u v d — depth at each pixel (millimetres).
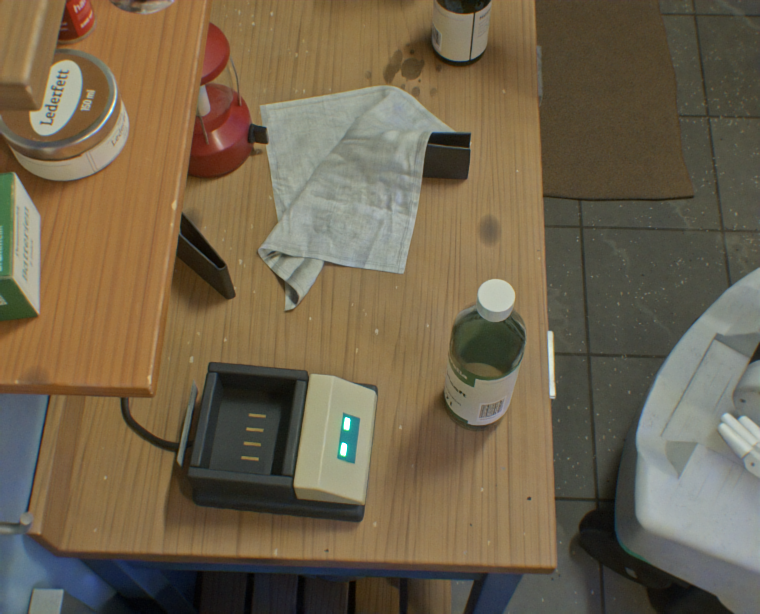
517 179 1282
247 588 1901
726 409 1724
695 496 1580
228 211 1267
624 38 2454
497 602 1294
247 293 1217
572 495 1970
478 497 1103
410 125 1317
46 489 1042
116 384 714
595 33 2463
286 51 1378
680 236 2219
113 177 790
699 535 1554
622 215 2245
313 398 1079
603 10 2494
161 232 768
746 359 1764
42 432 1080
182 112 816
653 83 2393
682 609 1758
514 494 1104
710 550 1551
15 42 426
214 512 1100
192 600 1884
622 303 2150
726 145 2322
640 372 2080
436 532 1087
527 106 1331
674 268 2185
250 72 1363
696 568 1610
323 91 1347
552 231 2229
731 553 1544
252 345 1186
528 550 1077
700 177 2285
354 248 1238
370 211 1253
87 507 1105
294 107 1335
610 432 2025
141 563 1217
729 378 1749
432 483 1111
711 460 1605
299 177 1286
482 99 1337
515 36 1383
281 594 1777
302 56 1373
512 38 1382
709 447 1695
